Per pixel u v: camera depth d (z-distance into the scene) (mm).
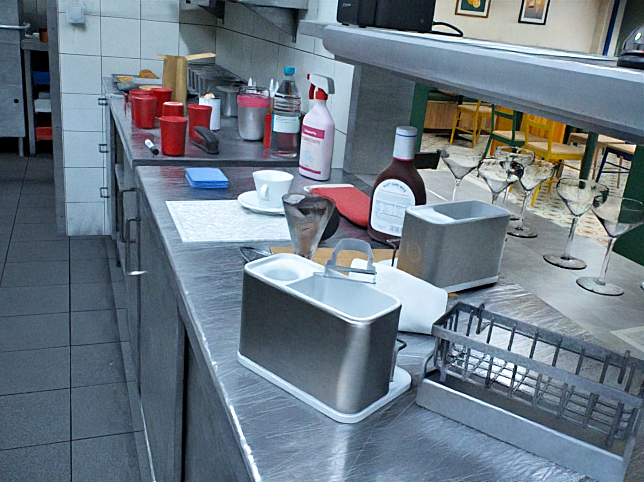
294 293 729
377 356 716
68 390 2241
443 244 1035
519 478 661
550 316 1048
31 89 4952
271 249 1198
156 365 1492
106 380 2320
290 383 763
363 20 1391
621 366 721
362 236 1334
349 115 1827
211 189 1553
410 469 658
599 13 8904
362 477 639
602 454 659
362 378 706
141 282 1775
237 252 1179
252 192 1474
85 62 3328
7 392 2195
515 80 805
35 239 3518
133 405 2196
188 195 1487
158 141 2012
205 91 2898
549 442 688
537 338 758
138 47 3393
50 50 3248
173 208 1372
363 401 722
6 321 2648
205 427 1043
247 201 1421
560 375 665
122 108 2507
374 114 1805
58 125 3385
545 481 661
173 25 3416
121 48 3365
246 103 2101
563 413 751
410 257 1071
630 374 707
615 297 1156
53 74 3292
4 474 1832
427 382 754
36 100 5041
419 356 881
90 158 3504
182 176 1638
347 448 680
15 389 2215
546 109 774
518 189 5740
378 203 1276
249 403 739
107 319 2748
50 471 1861
